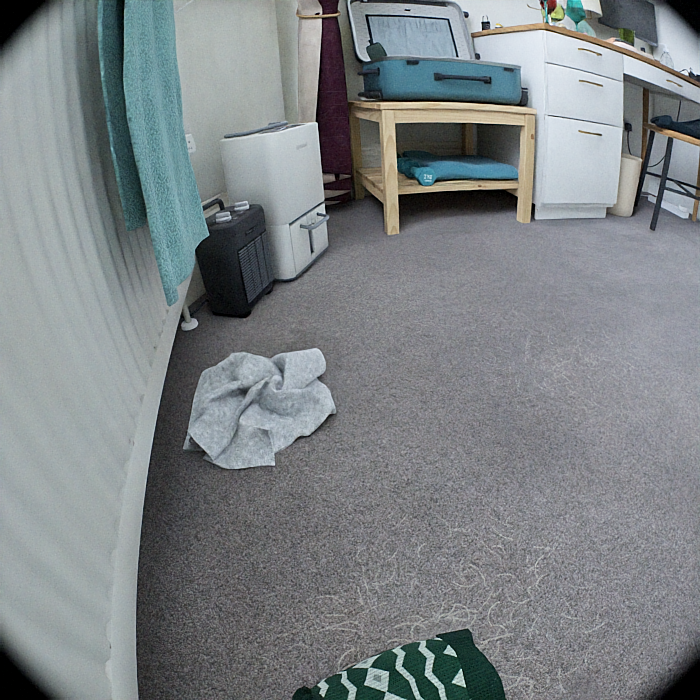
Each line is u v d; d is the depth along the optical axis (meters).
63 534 0.201
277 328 0.885
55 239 0.257
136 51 0.270
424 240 1.245
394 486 0.542
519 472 0.538
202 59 0.839
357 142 1.533
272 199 0.928
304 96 1.188
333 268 1.113
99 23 0.233
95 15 0.269
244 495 0.540
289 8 1.208
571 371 0.703
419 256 1.146
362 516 0.506
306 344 0.829
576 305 0.891
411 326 0.857
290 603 0.408
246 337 0.865
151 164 0.365
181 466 0.584
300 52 1.107
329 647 0.361
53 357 0.243
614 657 0.289
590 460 0.534
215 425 0.626
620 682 0.260
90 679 0.152
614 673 0.272
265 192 0.921
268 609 0.401
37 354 0.226
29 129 0.201
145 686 0.298
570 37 0.966
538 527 0.461
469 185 1.300
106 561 0.244
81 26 0.246
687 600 0.311
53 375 0.244
